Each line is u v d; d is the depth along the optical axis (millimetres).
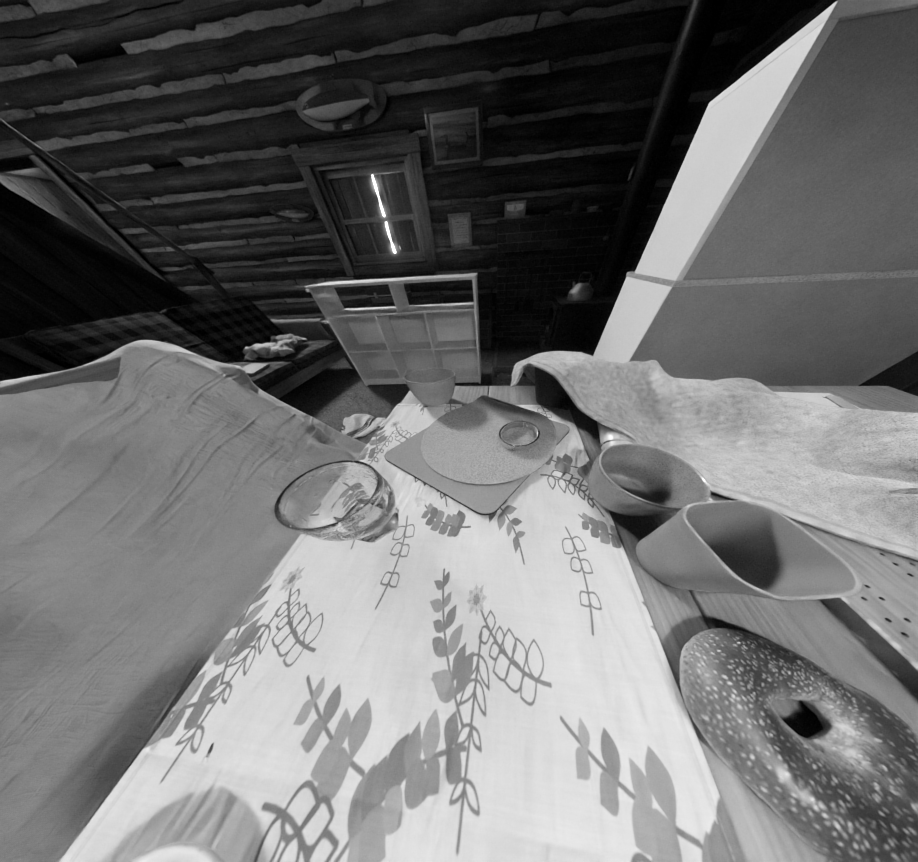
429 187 1882
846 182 422
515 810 116
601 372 335
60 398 320
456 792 121
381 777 126
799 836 103
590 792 119
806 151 400
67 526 308
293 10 1352
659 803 116
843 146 392
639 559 201
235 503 465
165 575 388
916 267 502
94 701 299
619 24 1296
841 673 148
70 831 243
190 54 1488
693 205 528
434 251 2209
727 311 608
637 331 723
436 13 1316
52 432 313
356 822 116
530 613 179
